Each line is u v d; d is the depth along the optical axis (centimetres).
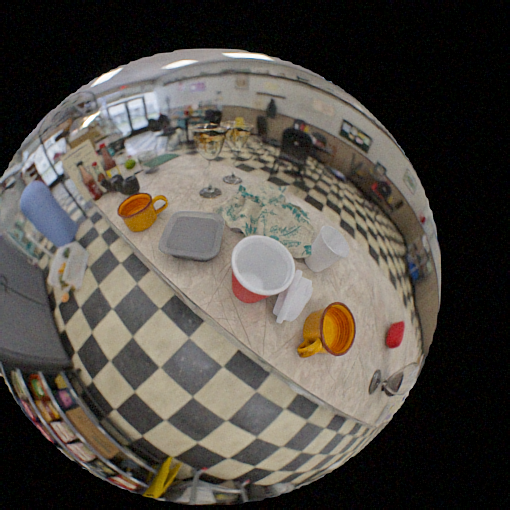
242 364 85.7
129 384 78.1
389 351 17.5
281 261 21.0
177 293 94.0
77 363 79.9
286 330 24.5
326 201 162.1
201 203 38.9
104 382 76.4
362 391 15.2
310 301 26.6
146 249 32.6
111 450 29.5
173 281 29.1
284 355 22.5
